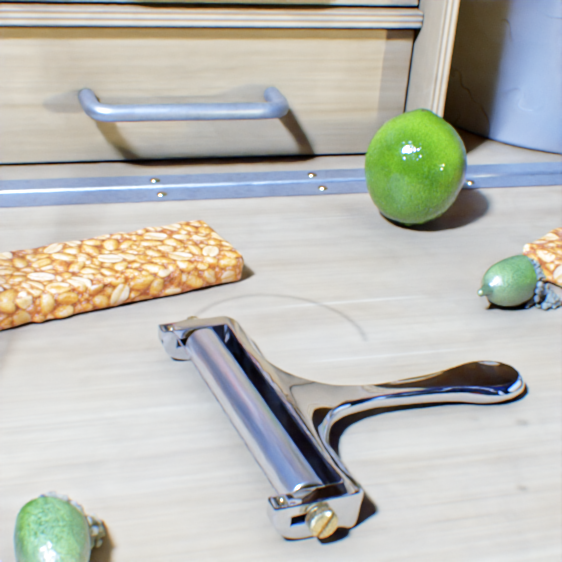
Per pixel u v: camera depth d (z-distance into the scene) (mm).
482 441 420
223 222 575
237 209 592
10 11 573
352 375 454
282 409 408
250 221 579
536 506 388
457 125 736
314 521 353
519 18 683
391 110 669
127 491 376
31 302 461
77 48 598
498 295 504
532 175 671
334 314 498
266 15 614
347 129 666
